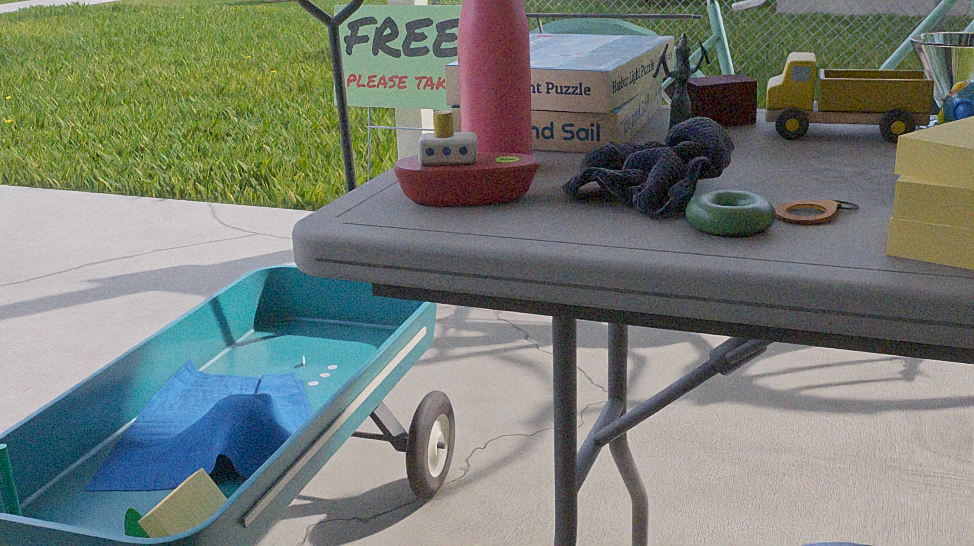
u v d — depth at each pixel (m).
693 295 0.762
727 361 1.082
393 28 3.031
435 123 0.922
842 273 0.737
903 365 2.256
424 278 0.841
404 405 2.157
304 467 1.391
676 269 0.763
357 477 1.895
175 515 1.206
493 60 0.980
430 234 0.855
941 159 0.738
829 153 1.065
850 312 0.723
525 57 0.995
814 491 1.800
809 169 1.008
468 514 1.770
